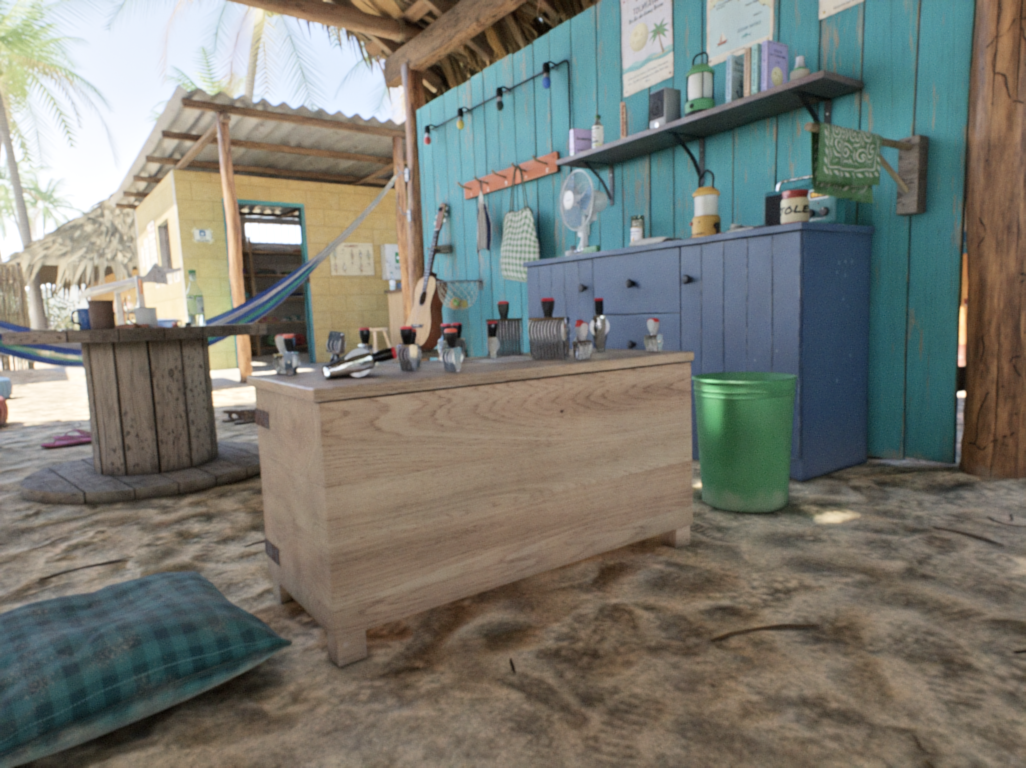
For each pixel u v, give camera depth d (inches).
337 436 41.93
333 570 42.37
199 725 38.11
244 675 43.16
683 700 38.69
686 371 60.73
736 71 96.08
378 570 44.17
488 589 49.47
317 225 348.65
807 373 82.58
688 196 112.33
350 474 42.60
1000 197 76.05
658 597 52.01
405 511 45.04
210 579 59.29
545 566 52.50
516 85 146.20
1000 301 77.14
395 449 44.31
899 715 36.71
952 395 83.27
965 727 35.69
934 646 43.80
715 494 73.58
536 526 51.72
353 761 34.42
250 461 100.95
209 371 103.73
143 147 297.72
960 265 81.40
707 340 92.07
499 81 152.17
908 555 59.23
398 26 181.54
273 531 52.39
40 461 117.05
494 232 159.43
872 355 90.39
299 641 47.60
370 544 43.72
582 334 55.27
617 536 56.93
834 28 90.87
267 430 51.19
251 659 40.63
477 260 166.48
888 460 92.99
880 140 77.50
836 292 85.10
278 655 45.62
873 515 69.92
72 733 34.83
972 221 78.97
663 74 114.32
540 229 145.20
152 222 364.76
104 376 93.74
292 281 170.48
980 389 79.26
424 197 185.27
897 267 86.91
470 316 171.59
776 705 38.00
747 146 102.67
